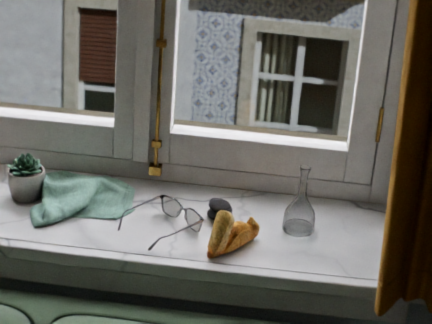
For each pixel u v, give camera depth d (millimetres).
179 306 1965
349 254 1977
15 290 1921
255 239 2009
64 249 1917
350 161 2154
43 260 1918
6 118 2197
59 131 2197
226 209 2046
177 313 1886
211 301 1936
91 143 2201
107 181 2139
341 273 1906
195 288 1926
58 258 1912
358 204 2187
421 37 1561
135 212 2081
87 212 2060
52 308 1860
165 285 1931
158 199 2144
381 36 2025
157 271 1900
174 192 2180
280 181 2199
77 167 2238
